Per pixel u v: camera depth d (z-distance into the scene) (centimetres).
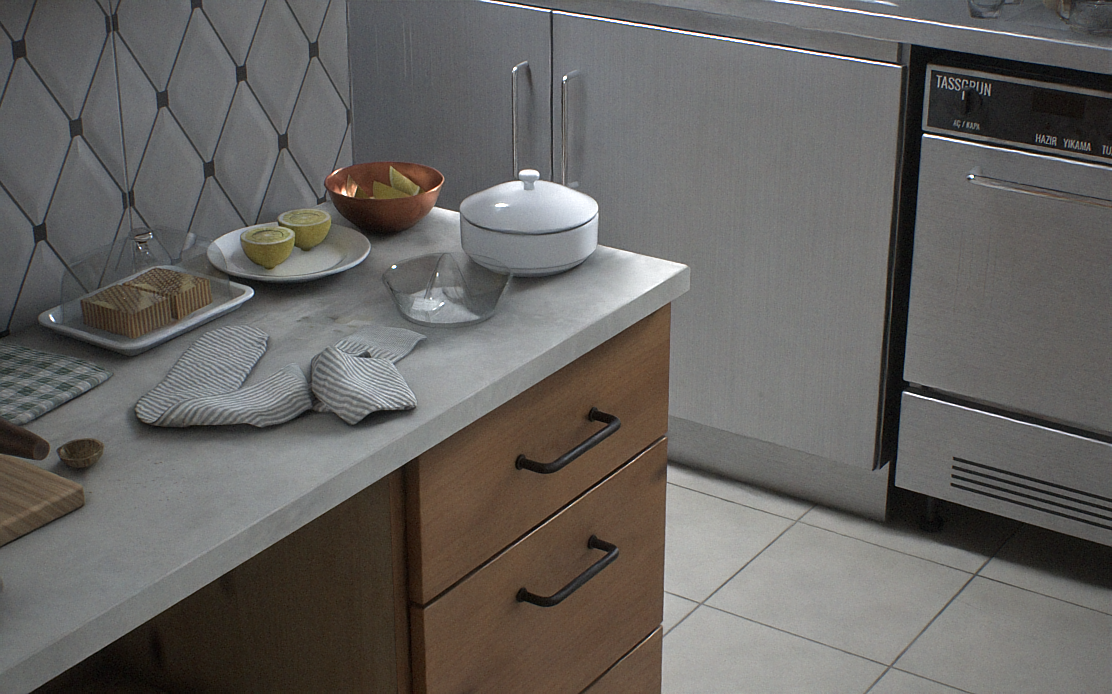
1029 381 300.5
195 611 191.8
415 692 180.1
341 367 166.5
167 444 161.3
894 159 299.5
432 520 173.4
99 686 199.7
